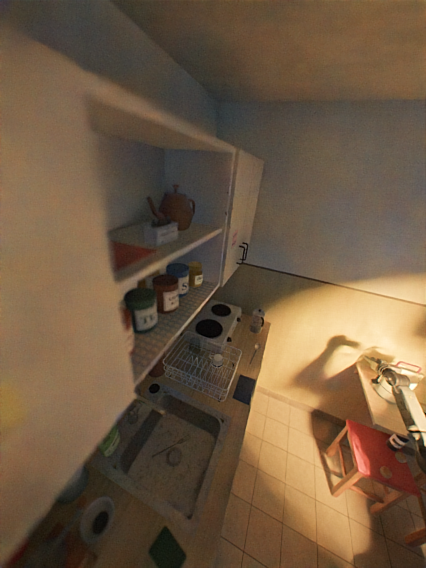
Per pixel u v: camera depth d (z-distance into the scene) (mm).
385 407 1171
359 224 1104
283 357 1697
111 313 329
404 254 1084
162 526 626
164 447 920
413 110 860
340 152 1007
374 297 1231
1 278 186
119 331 359
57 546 476
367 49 570
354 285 1246
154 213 650
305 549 1159
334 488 1354
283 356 1693
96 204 255
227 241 861
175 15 516
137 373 511
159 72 682
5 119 163
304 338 1541
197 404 961
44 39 400
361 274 1205
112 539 596
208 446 938
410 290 1144
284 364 1725
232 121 1124
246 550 1137
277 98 977
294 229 1240
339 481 1319
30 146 181
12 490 250
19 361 219
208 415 933
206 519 647
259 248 1375
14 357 214
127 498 672
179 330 662
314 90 854
